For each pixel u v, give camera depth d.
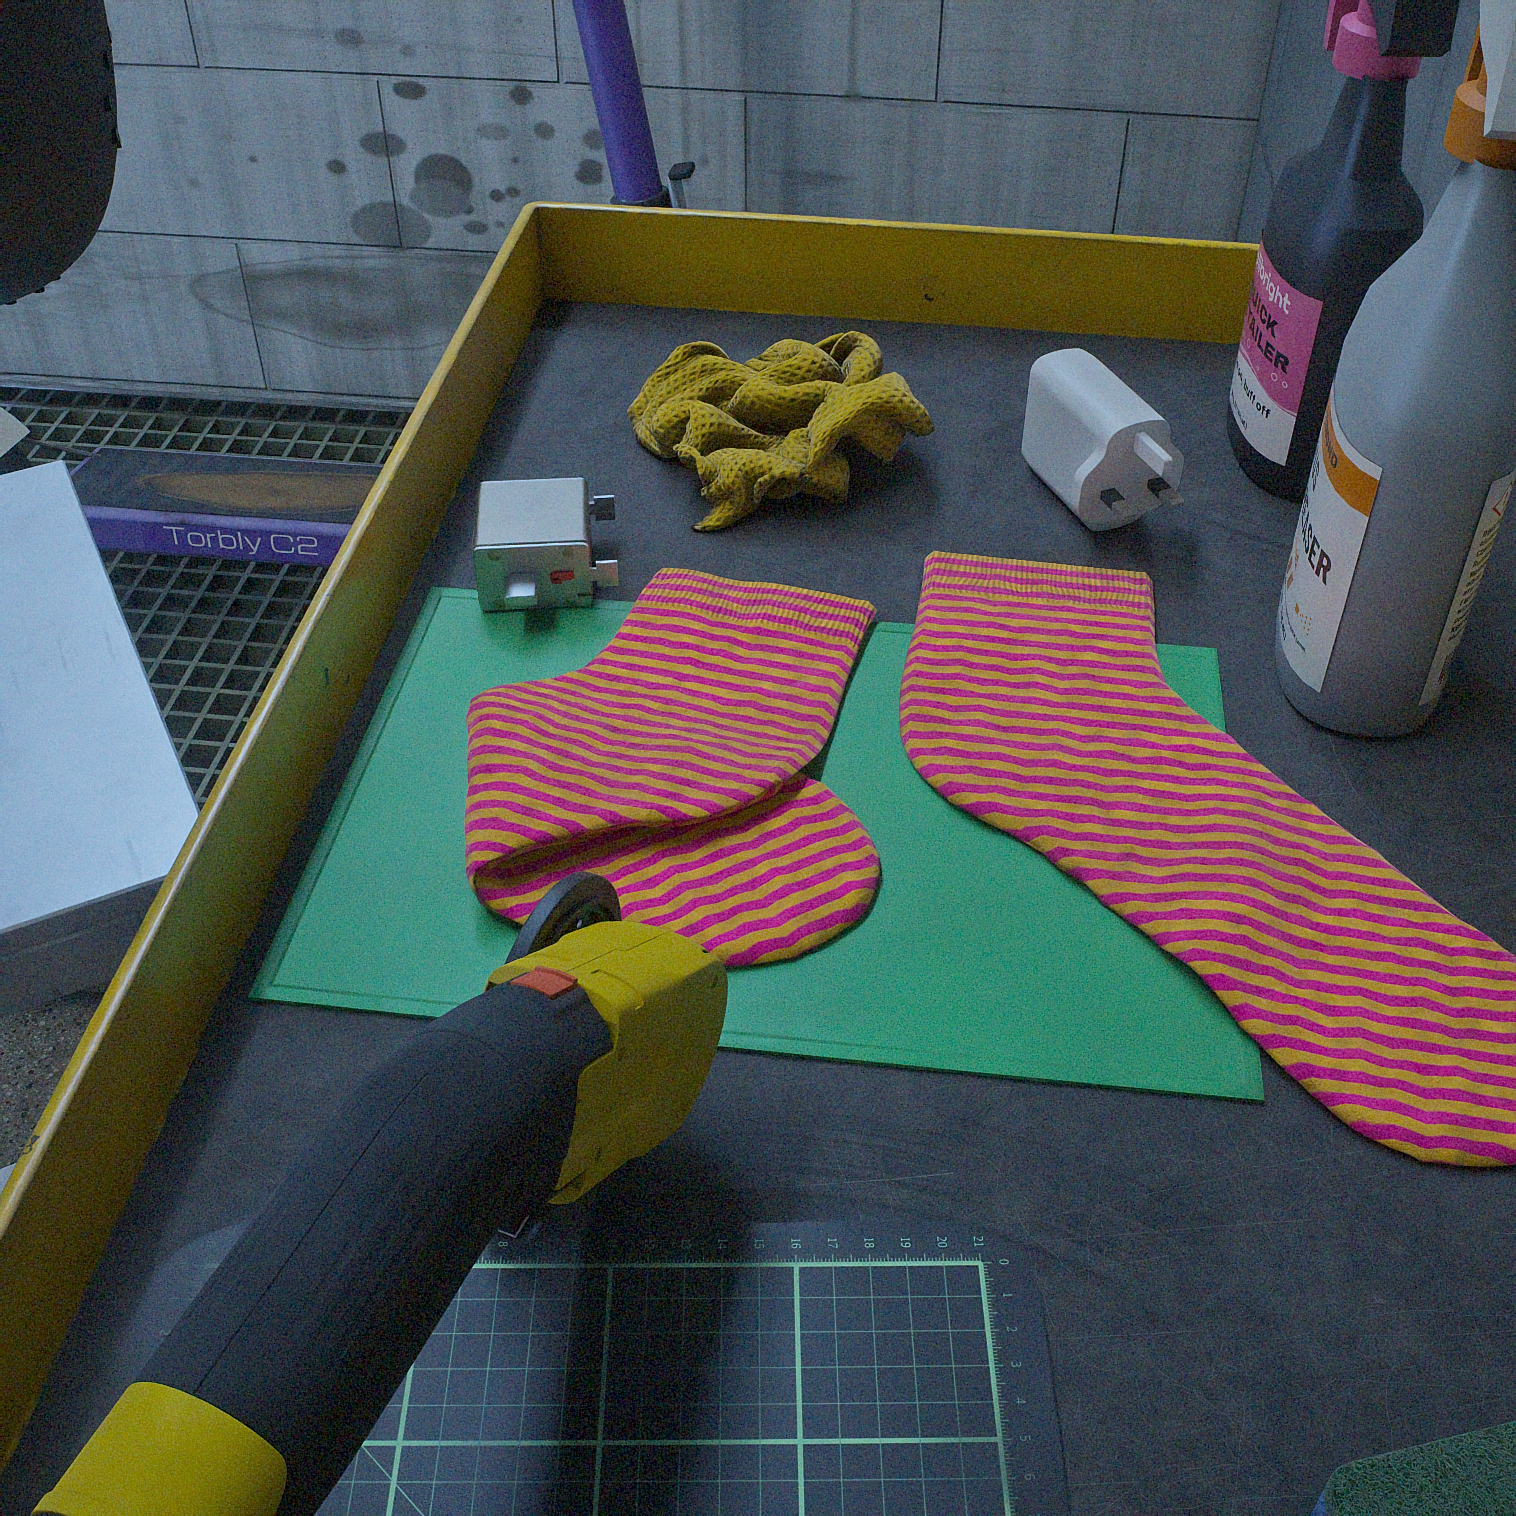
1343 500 0.576
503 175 1.926
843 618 0.666
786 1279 0.461
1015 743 0.612
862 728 0.628
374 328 2.073
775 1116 0.503
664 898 0.556
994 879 0.572
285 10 1.829
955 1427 0.430
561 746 0.591
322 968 0.542
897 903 0.564
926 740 0.613
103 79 0.606
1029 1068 0.514
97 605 0.914
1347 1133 0.499
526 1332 0.449
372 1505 0.415
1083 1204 0.481
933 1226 0.473
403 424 2.056
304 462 1.746
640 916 0.550
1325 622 0.603
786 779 0.587
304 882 0.570
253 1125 0.500
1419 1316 0.455
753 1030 0.525
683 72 1.823
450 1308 0.454
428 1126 0.342
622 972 0.422
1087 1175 0.488
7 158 0.576
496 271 0.791
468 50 1.835
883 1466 0.423
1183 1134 0.499
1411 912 0.555
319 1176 0.332
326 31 1.839
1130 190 1.848
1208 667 0.655
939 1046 0.520
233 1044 0.522
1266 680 0.652
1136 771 0.602
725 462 0.716
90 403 2.090
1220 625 0.677
